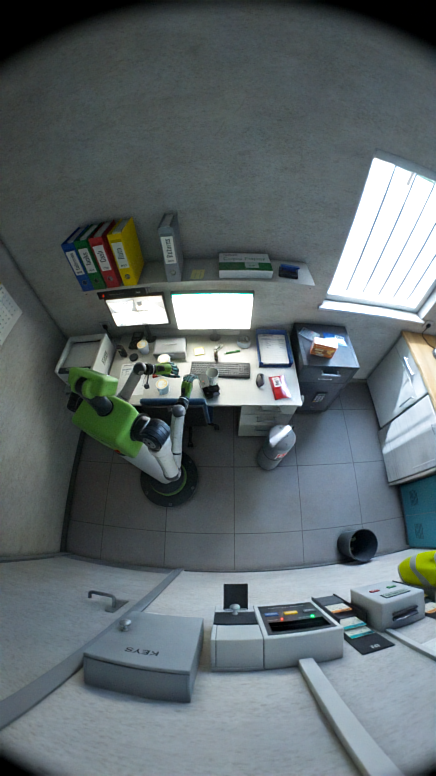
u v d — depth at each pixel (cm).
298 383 182.1
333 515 191.5
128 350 181.0
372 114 51.8
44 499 155.6
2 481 115.5
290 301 162.3
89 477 204.1
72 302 153.9
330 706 23.4
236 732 20.7
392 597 56.3
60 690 23.5
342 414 238.5
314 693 29.2
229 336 187.6
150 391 163.1
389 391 205.1
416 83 30.5
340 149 70.8
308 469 211.7
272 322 182.0
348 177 82.7
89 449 217.1
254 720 23.8
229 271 116.8
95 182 83.3
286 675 38.3
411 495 175.8
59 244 111.0
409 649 36.6
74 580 102.3
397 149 63.4
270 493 201.8
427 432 152.8
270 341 182.0
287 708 26.4
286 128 65.6
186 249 126.1
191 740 18.3
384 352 207.6
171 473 113.7
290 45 30.3
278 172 85.4
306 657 42.6
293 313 172.6
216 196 97.8
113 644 38.7
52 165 69.1
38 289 137.7
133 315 155.5
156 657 36.4
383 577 106.8
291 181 89.0
